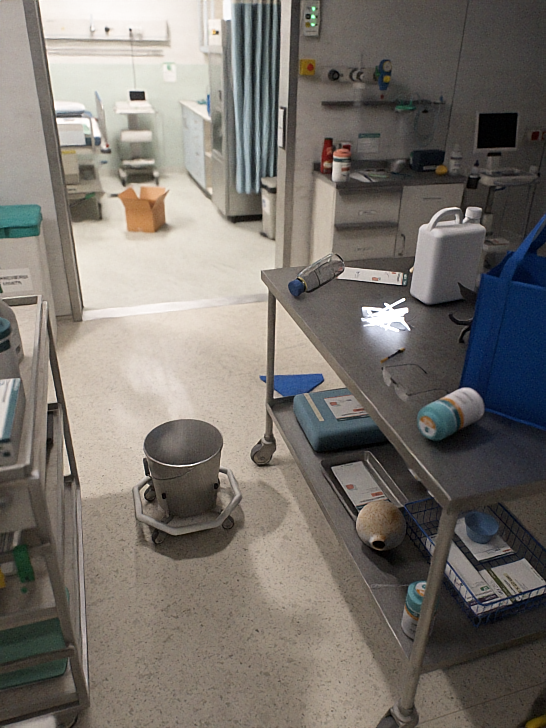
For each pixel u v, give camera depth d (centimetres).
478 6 365.8
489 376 136.7
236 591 202.8
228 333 375.1
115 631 188.4
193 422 230.4
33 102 319.4
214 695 171.0
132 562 212.8
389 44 360.7
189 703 168.8
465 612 162.0
